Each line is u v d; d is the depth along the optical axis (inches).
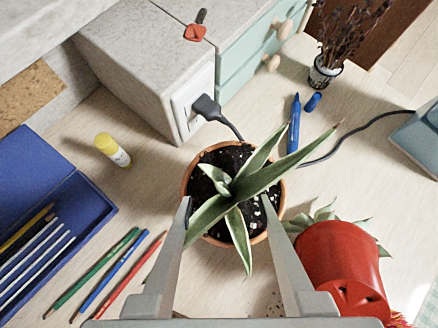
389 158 15.43
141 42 10.78
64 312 12.33
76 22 4.97
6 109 12.52
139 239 13.28
